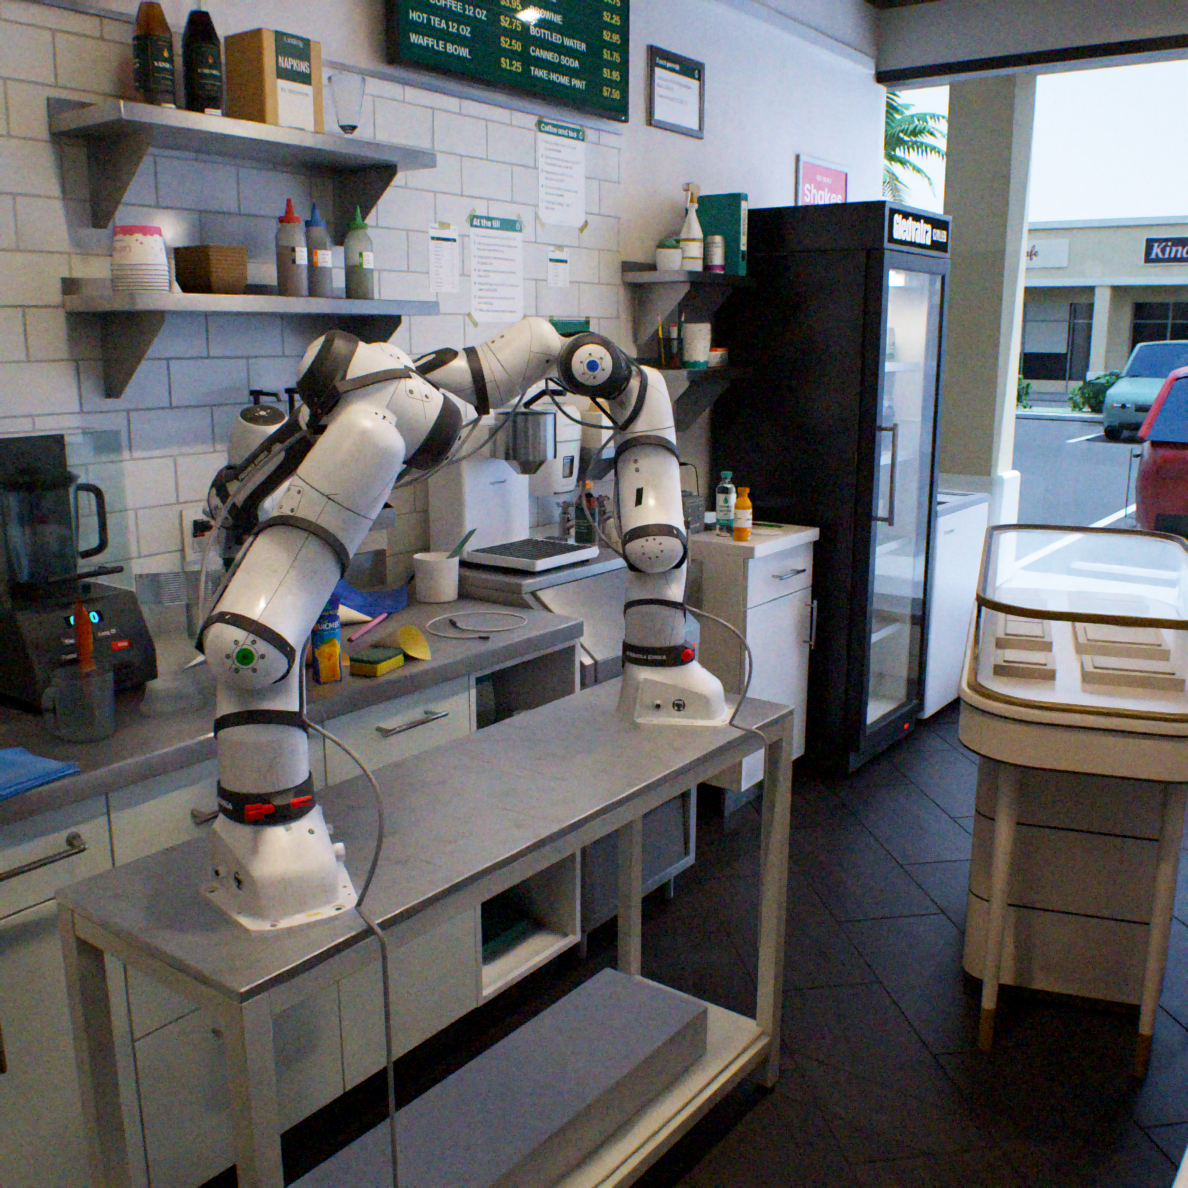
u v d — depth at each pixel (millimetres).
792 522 4045
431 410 1465
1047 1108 2331
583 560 3022
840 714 4063
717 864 3449
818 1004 2715
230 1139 2007
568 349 1955
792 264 3878
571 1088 2007
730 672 3682
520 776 1869
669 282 3643
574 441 3401
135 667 2071
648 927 3077
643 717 2124
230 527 1733
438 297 3039
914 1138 2247
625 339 3733
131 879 1502
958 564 4719
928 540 4331
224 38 2353
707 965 2888
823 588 4018
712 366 3870
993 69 4670
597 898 2876
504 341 1995
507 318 3263
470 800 1770
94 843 1725
